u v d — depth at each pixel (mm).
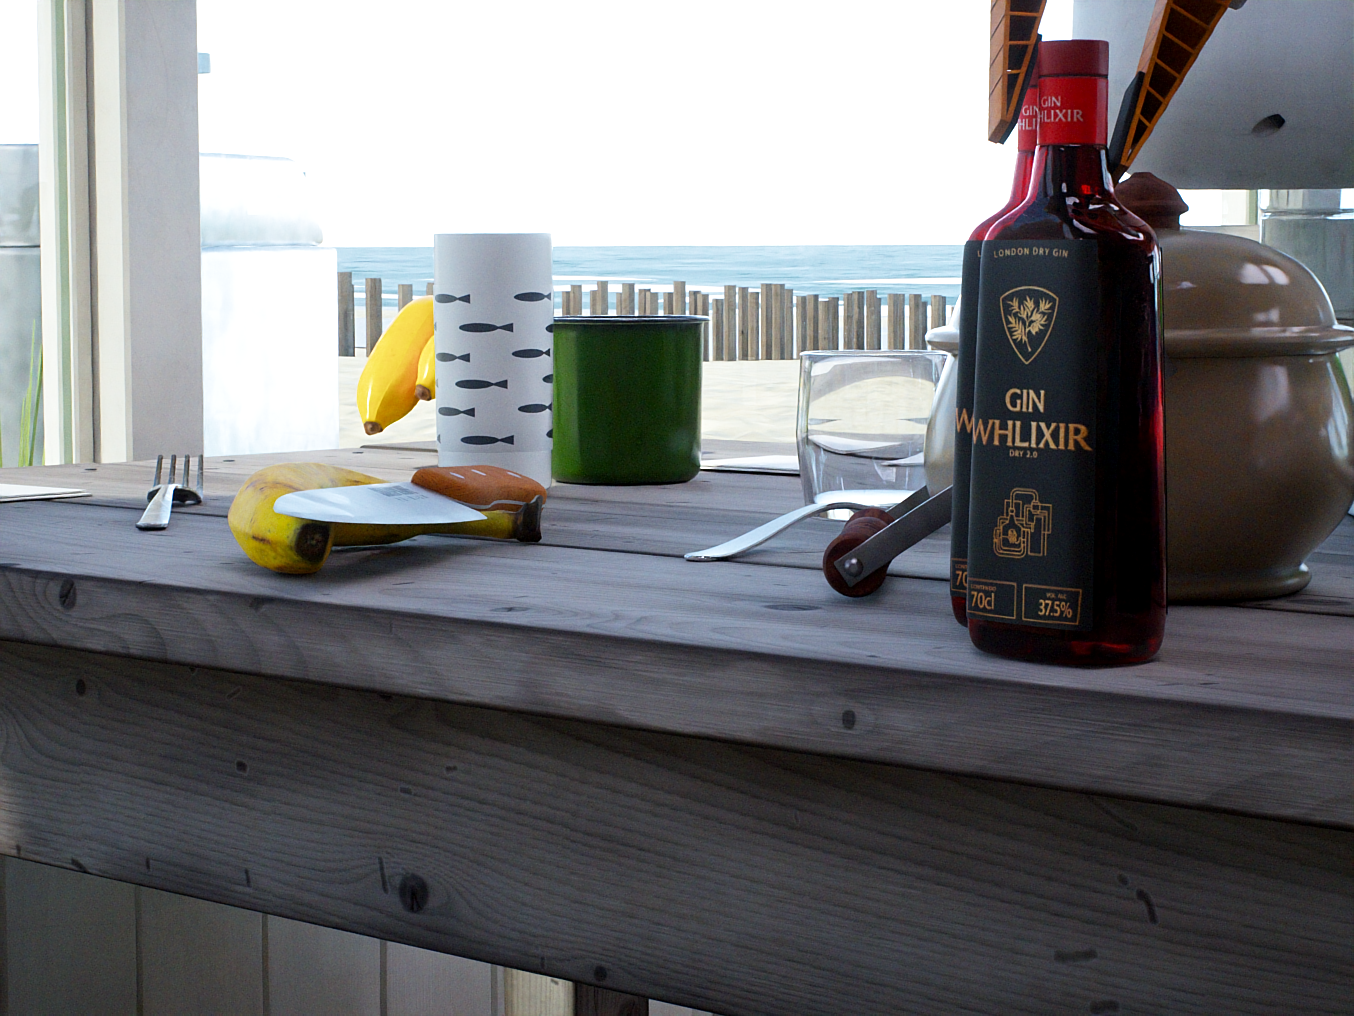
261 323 3289
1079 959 956
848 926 1019
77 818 1307
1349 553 1271
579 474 1646
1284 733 838
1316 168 1363
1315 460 1082
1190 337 1062
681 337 1645
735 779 1050
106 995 1985
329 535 1170
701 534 1359
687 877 1068
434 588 1151
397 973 2155
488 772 1133
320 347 3436
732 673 974
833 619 1050
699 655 983
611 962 1095
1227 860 917
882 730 934
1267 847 908
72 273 2000
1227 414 1067
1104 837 947
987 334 945
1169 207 1118
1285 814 839
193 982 2033
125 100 1980
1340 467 1093
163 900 2013
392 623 1082
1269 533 1081
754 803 1044
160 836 1268
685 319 1641
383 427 1764
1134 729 871
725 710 977
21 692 1329
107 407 2007
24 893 1939
